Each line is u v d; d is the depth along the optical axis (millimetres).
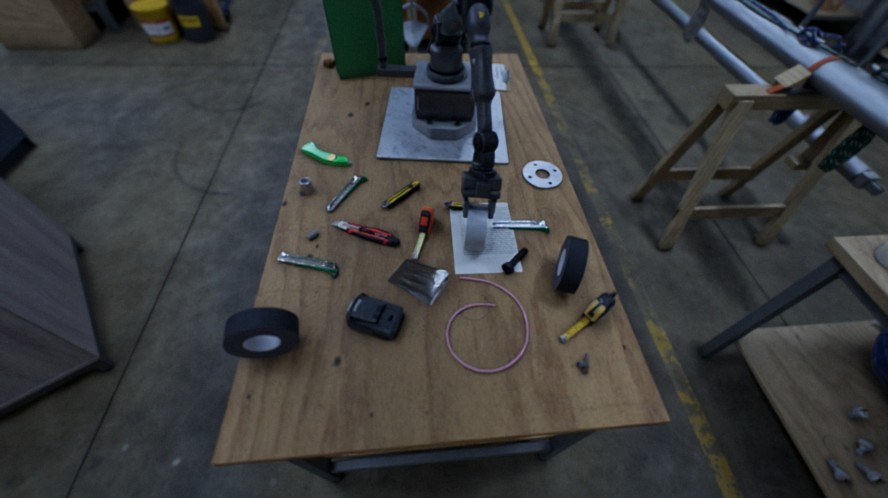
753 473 1409
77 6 3067
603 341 856
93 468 1316
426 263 967
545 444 1247
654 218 2223
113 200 2100
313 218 1043
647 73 3355
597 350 841
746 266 2030
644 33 3902
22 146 2296
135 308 1701
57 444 1356
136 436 1384
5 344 1199
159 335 1628
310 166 1177
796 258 2083
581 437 1060
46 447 1349
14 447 1344
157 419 1423
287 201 1079
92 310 1618
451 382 781
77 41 3062
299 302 879
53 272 1494
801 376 1449
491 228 1052
